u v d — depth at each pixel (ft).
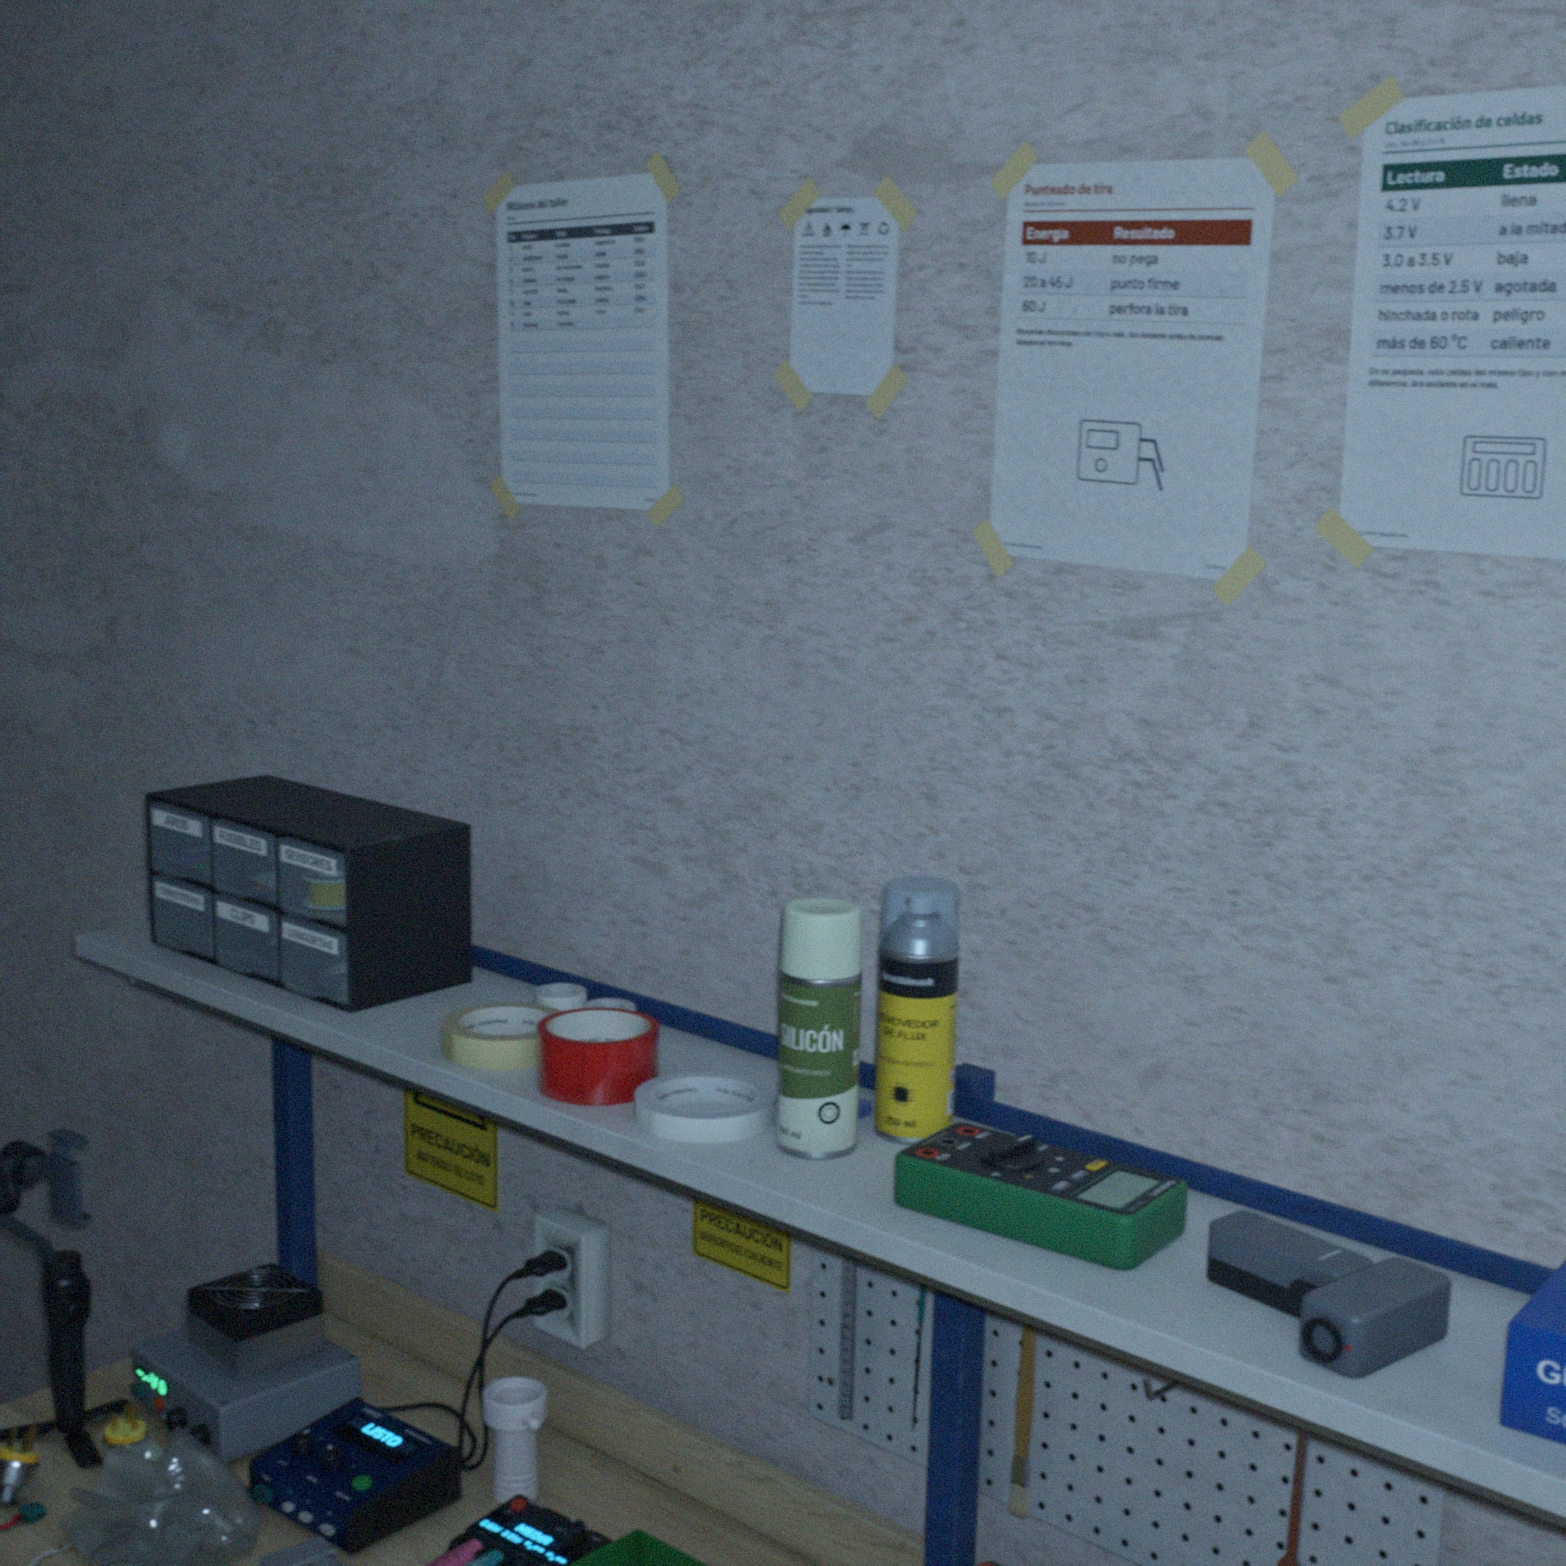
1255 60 4.575
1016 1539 5.593
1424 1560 4.705
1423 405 4.423
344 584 6.998
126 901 8.201
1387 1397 3.830
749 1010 5.997
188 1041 8.033
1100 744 5.080
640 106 5.813
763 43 5.490
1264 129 4.583
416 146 6.462
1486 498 4.359
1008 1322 5.418
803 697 5.701
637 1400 6.427
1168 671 4.926
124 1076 8.390
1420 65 4.333
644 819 6.182
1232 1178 4.699
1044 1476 5.406
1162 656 4.931
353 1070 7.334
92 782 8.253
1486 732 4.429
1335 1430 3.836
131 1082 8.359
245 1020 6.092
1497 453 4.331
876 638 5.502
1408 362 4.433
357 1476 6.055
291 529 7.155
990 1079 5.242
